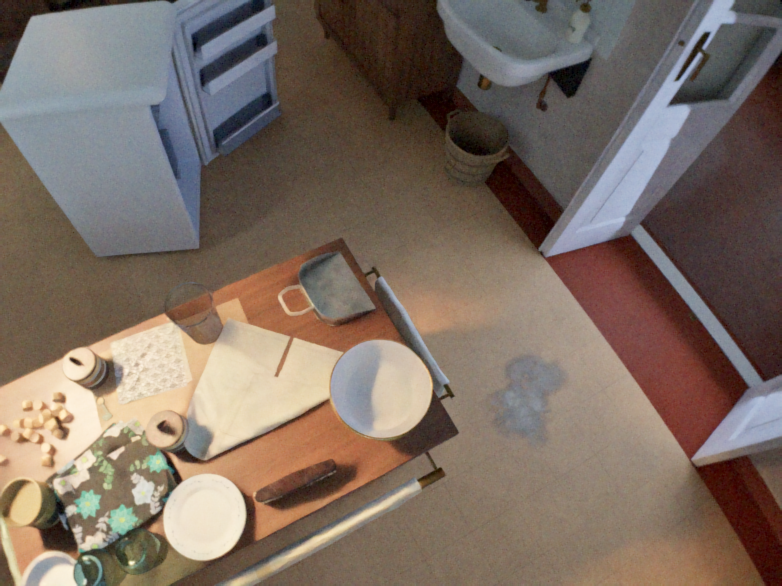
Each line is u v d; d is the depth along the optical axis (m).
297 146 2.423
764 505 1.695
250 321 1.188
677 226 2.276
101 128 1.438
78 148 1.494
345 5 2.196
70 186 1.648
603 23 1.516
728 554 1.653
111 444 1.029
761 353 2.002
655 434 1.848
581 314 2.062
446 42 2.168
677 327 2.046
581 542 1.682
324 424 1.086
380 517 1.713
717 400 1.909
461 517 1.717
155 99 1.380
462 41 1.672
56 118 1.365
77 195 1.697
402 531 1.694
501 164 2.401
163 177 1.690
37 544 0.962
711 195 2.372
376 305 1.212
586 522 1.711
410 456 1.061
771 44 1.193
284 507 1.012
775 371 1.966
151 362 1.130
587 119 1.804
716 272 2.172
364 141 2.445
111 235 1.951
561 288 2.113
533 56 1.722
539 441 1.834
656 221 2.284
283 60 2.702
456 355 1.973
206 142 2.215
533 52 1.718
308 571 1.634
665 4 1.281
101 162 1.571
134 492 0.985
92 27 1.468
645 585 1.617
